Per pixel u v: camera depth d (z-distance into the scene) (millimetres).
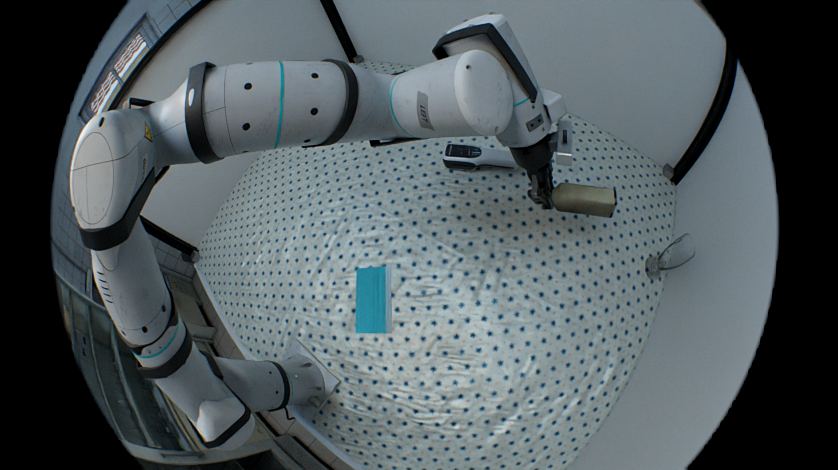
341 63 238
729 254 182
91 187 54
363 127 285
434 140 823
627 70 449
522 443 422
